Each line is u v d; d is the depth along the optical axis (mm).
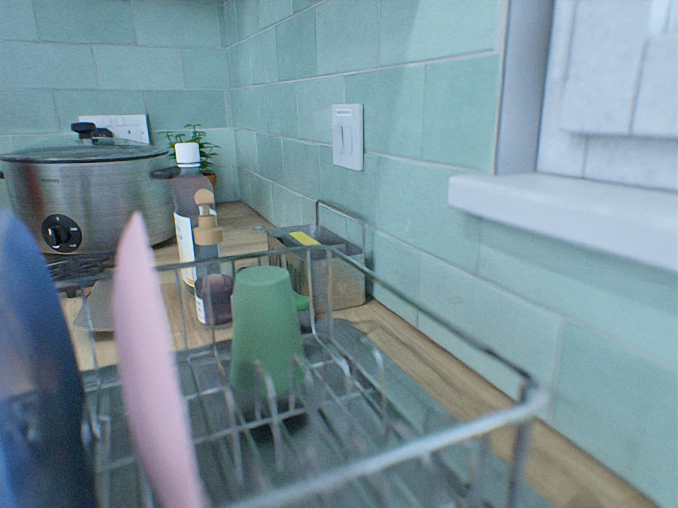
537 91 424
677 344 302
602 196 335
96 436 339
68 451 315
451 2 446
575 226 323
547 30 411
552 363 396
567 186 375
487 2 405
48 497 268
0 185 1161
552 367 397
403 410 403
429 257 539
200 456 393
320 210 823
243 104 1198
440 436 218
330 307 519
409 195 557
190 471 205
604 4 340
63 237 852
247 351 424
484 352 295
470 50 432
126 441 414
